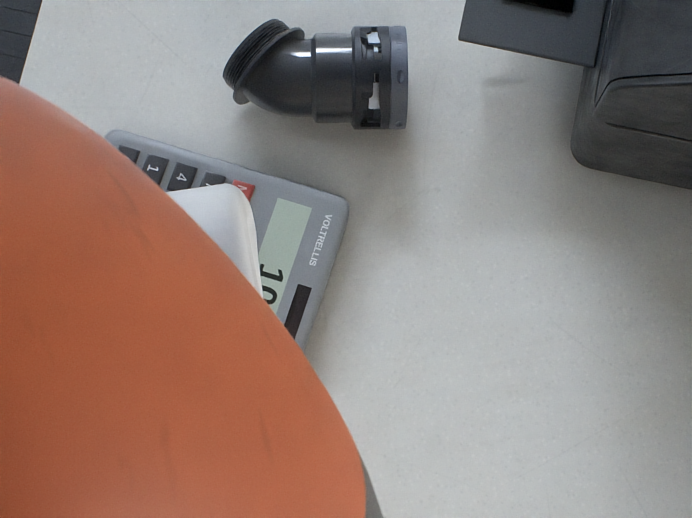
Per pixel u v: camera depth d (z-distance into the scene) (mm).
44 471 155
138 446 164
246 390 183
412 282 821
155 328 172
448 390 808
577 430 804
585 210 833
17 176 167
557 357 813
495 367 811
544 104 847
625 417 807
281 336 206
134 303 171
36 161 171
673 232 831
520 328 816
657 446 803
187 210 385
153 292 174
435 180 835
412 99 845
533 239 828
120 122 838
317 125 840
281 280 800
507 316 818
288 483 184
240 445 178
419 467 798
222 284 193
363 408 804
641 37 705
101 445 160
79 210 171
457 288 821
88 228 171
